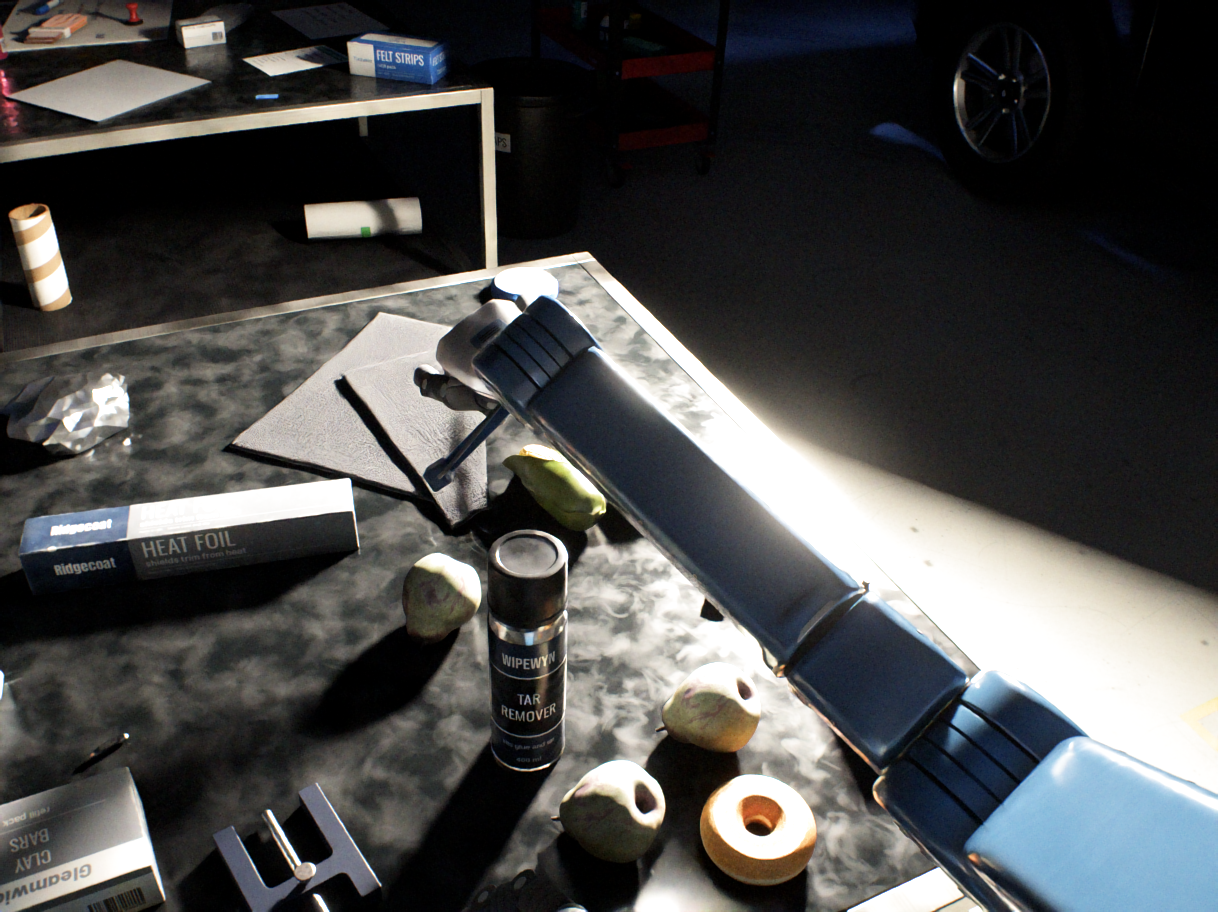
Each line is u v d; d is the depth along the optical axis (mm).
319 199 3098
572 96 3439
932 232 3863
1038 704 586
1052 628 2259
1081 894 425
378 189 3174
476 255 3577
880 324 3298
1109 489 2661
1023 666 2169
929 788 592
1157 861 404
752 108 4889
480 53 5413
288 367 1417
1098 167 3836
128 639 1018
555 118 3446
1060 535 2509
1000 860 492
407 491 1207
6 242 2813
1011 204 4104
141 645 1013
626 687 994
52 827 794
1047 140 3752
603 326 1539
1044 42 3662
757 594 691
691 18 6118
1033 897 452
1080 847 450
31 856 772
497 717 888
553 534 1165
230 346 1454
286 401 1343
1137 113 3394
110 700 958
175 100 2243
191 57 2489
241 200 3074
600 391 763
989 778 578
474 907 600
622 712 970
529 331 787
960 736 601
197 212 2996
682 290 3432
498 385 779
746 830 841
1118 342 3266
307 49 2558
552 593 804
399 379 1387
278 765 910
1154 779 447
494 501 1207
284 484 1218
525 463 1189
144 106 2204
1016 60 3846
